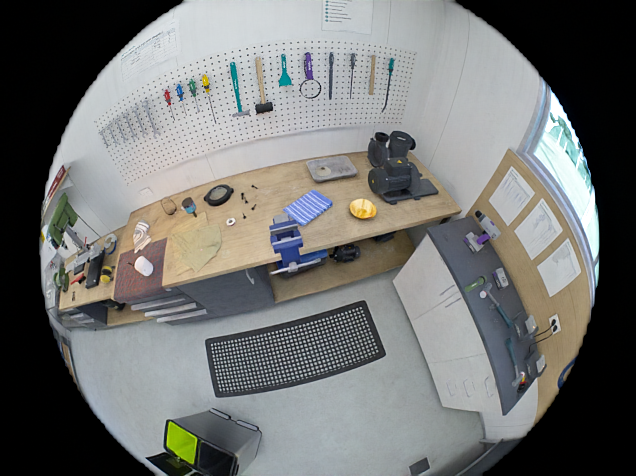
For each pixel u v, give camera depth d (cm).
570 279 44.0
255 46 66.9
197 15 36.3
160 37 36.1
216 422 101.3
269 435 114.1
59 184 42.6
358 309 174.2
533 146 59.5
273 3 46.5
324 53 79.6
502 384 58.8
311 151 139.5
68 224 68.0
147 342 145.6
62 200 53.1
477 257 99.5
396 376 141.9
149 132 81.1
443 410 119.4
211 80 74.7
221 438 79.8
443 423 111.9
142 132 75.6
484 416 100.8
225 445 72.7
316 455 105.1
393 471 90.1
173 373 133.9
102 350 125.9
